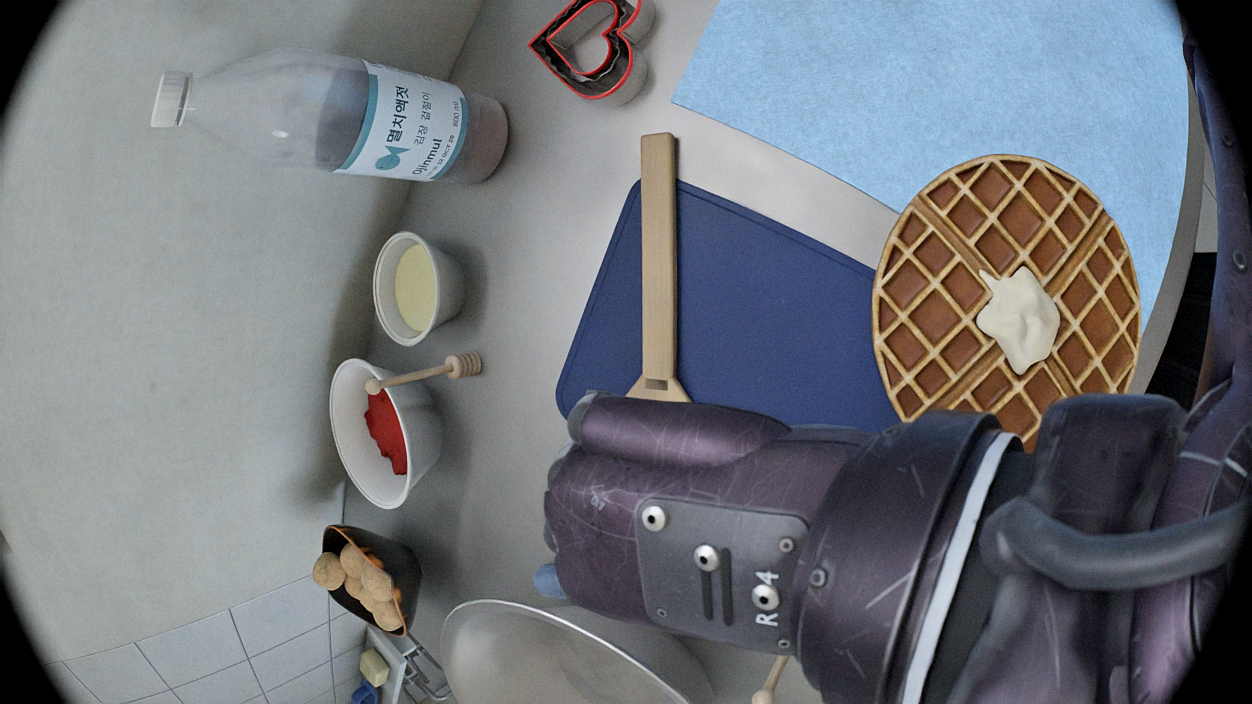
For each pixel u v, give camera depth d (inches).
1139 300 5.75
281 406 17.47
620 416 4.68
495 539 17.20
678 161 11.77
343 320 18.29
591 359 13.79
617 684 15.13
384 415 18.25
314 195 14.19
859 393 10.25
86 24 3.36
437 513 18.88
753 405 11.60
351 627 31.57
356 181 15.33
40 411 6.70
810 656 2.68
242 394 15.42
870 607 2.25
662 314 12.11
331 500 23.06
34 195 4.53
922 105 8.45
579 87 12.87
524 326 14.96
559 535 4.94
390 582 17.36
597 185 13.03
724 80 10.70
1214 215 14.34
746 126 10.65
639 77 11.53
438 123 11.82
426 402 17.29
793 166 10.36
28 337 5.75
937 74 8.09
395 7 12.18
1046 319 6.67
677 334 12.38
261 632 22.12
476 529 17.69
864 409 10.23
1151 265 5.77
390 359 18.99
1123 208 6.07
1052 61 6.32
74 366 8.07
